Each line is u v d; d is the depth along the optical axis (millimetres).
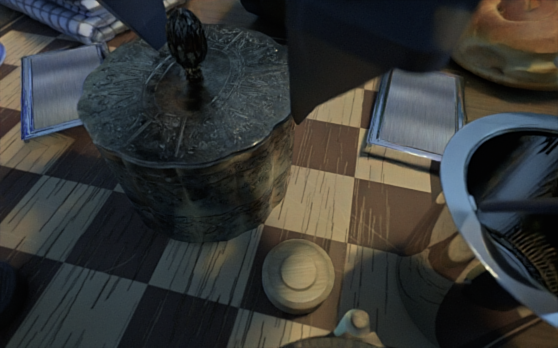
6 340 129
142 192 129
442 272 108
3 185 175
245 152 116
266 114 125
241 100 130
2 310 127
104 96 129
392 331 135
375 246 159
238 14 305
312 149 199
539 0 227
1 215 164
